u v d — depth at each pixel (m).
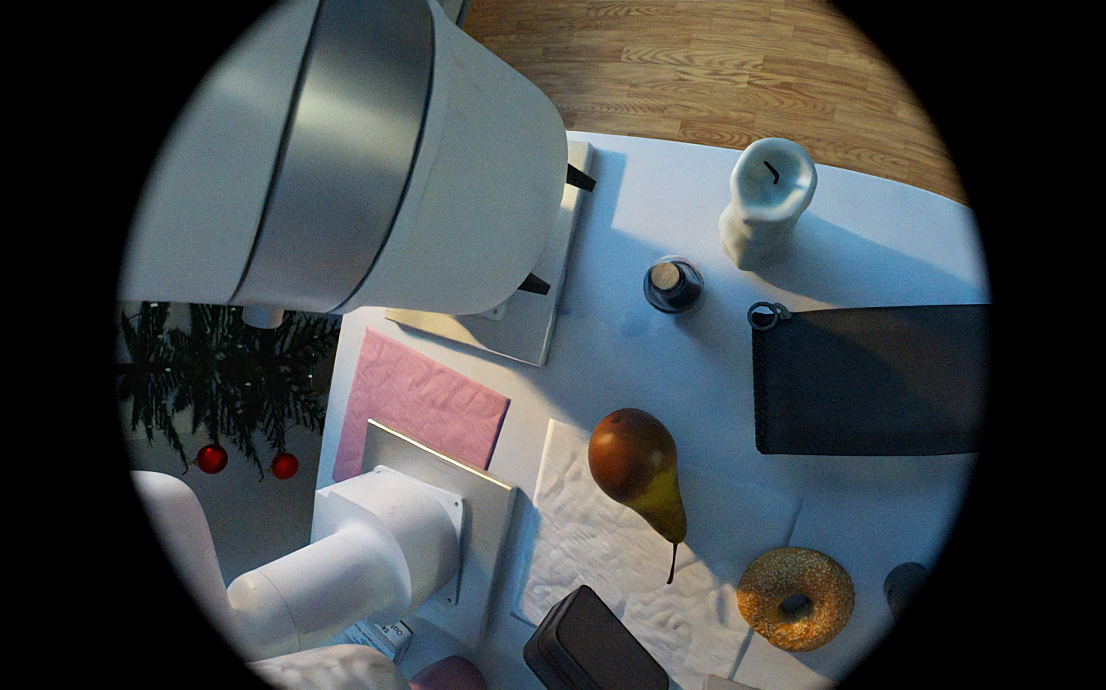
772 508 0.285
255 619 0.224
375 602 0.314
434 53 0.061
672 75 1.015
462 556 0.391
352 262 0.067
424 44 0.059
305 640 0.247
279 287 0.065
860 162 0.834
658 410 0.322
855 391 0.236
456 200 0.084
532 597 0.373
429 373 0.422
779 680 0.278
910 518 0.243
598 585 0.344
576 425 0.352
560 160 0.105
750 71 0.930
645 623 0.326
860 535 0.258
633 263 0.329
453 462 0.393
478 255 0.098
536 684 0.373
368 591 0.305
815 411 0.245
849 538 0.262
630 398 0.331
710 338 0.304
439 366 0.416
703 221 0.305
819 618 0.248
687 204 0.310
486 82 0.082
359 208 0.060
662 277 0.221
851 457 0.263
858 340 0.239
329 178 0.054
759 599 0.264
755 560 0.281
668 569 0.318
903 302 0.247
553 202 0.107
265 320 0.088
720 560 0.301
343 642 0.505
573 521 0.354
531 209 0.101
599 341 0.342
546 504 0.365
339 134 0.052
